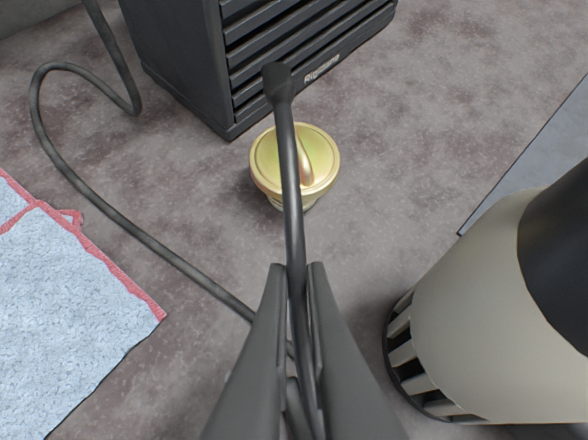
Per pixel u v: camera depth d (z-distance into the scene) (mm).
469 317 118
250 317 212
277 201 240
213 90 231
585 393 98
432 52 328
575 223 86
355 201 257
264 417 61
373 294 228
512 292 104
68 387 184
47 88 287
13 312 200
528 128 295
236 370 71
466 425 199
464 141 285
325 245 241
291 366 207
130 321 201
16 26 319
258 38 222
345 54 311
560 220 91
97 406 193
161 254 227
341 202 256
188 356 207
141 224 240
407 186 264
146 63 277
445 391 154
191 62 227
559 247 90
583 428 139
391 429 58
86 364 189
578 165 95
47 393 182
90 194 241
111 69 299
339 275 232
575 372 97
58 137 267
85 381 186
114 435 188
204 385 201
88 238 234
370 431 57
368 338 216
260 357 74
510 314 105
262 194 255
